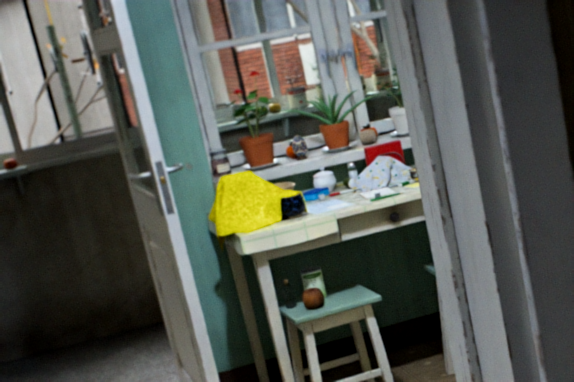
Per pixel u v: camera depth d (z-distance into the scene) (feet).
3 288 19.375
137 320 20.255
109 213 19.743
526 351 3.583
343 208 13.346
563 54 3.433
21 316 19.562
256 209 13.498
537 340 3.552
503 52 3.327
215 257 15.094
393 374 15.178
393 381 13.641
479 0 3.280
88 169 19.487
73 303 19.820
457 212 3.661
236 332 15.384
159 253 13.558
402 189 13.891
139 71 11.762
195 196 14.854
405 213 13.605
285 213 13.244
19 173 18.779
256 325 15.153
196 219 14.914
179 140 14.650
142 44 14.274
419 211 13.662
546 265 3.506
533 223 3.464
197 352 12.693
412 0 3.536
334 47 15.947
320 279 13.599
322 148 15.538
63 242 19.571
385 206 13.331
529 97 3.382
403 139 15.357
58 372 18.365
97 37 13.348
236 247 13.166
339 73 16.041
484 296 3.632
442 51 3.412
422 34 3.532
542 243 3.488
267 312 13.233
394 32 3.935
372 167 14.396
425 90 3.602
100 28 13.638
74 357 19.094
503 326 3.543
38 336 19.721
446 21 3.319
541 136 3.419
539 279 3.507
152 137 11.929
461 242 3.701
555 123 3.427
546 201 3.465
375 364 15.740
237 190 13.455
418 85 3.591
